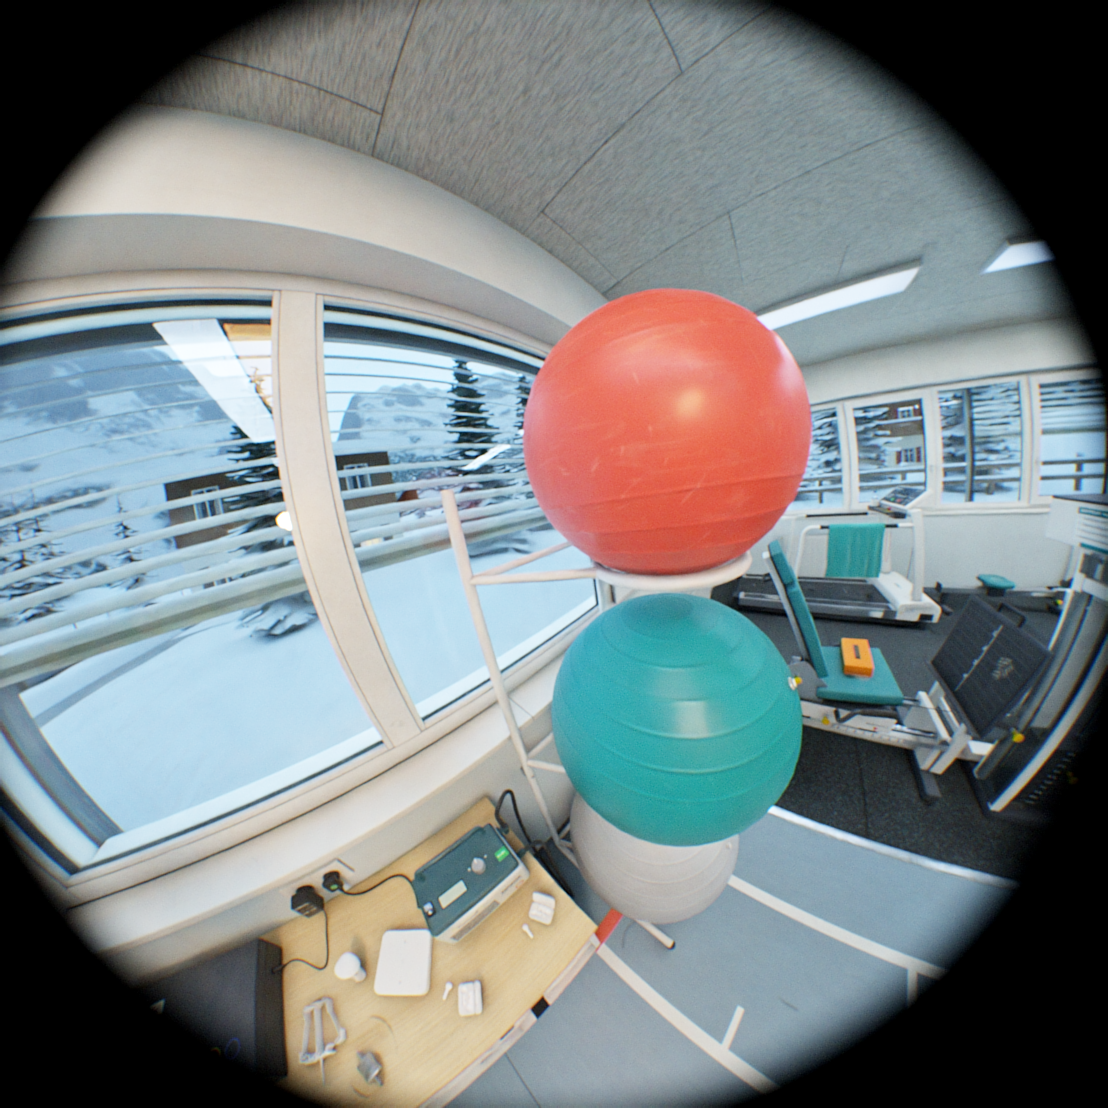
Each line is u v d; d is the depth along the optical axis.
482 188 0.409
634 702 0.292
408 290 0.481
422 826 0.404
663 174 0.354
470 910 0.215
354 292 0.402
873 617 1.156
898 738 0.382
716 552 0.227
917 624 0.899
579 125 0.234
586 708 0.340
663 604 0.416
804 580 1.986
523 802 0.630
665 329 0.154
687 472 0.177
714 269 0.746
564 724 0.371
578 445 0.220
